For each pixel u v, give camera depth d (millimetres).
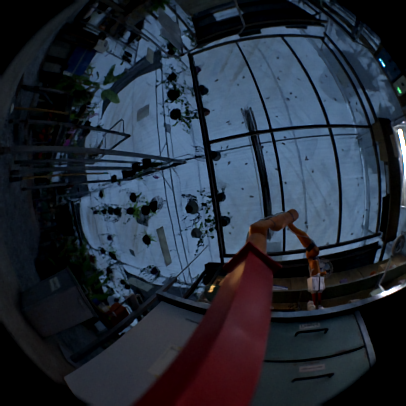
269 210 2027
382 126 650
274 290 1061
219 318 171
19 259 383
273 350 277
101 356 226
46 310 247
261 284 267
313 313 360
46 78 667
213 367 83
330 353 140
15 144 487
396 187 664
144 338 402
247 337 137
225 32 1454
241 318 168
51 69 570
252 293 230
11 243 316
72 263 1598
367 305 211
